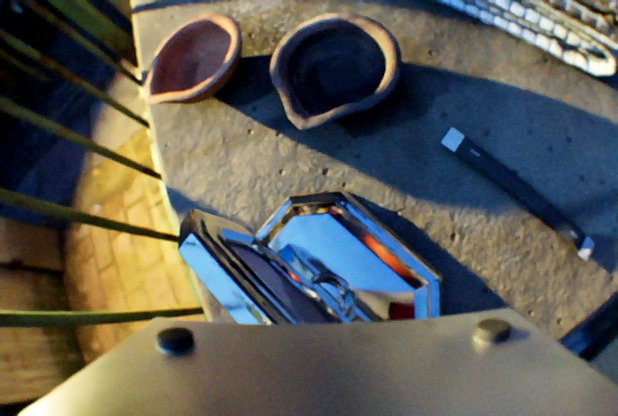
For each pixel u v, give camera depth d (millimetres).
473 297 158
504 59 175
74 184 1468
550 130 159
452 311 160
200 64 231
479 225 164
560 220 144
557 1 122
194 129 227
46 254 1303
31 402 1313
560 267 145
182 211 216
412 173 180
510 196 161
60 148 1581
